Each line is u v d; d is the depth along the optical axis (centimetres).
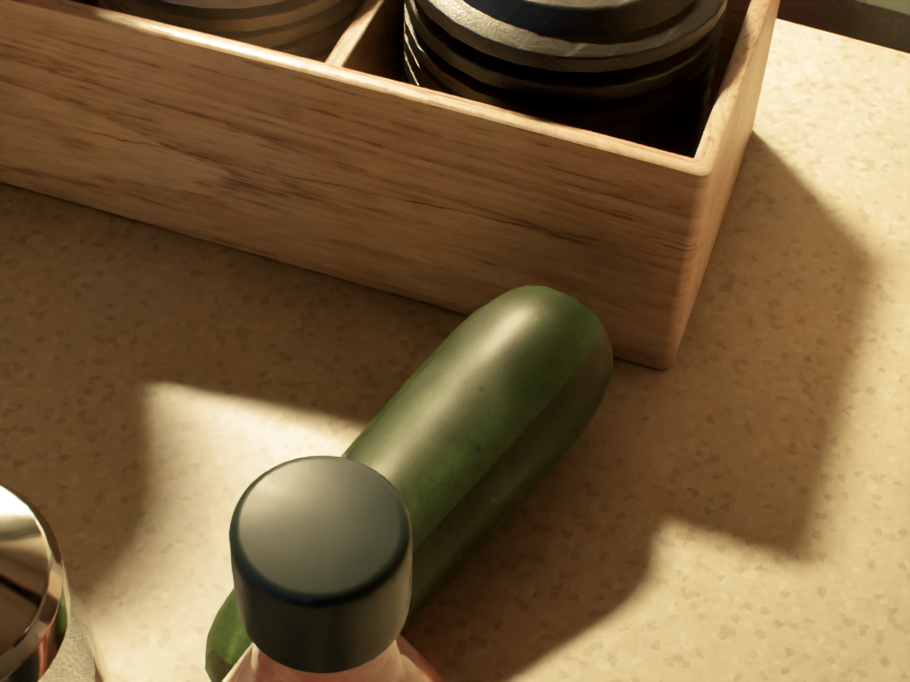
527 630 45.0
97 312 51.9
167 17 49.3
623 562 46.5
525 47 45.5
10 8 49.1
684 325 51.2
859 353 51.9
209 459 48.4
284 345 51.3
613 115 47.1
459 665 44.2
